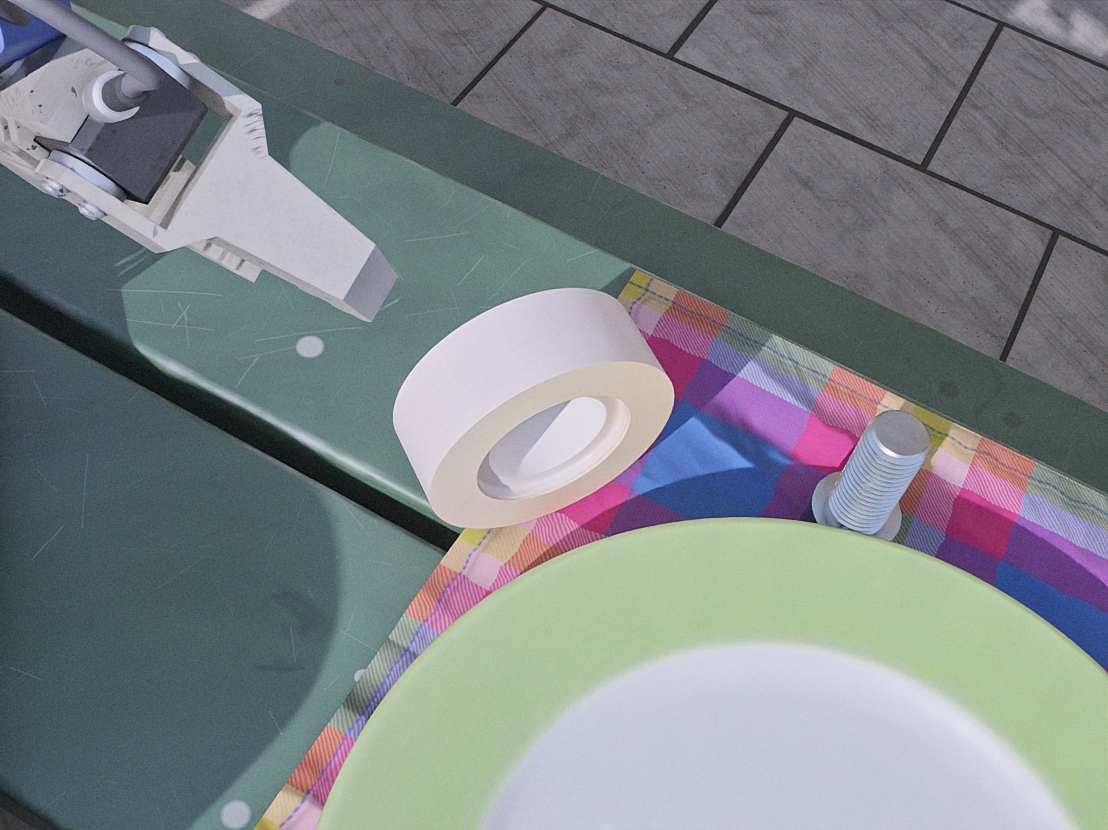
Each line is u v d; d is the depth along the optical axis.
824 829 0.373
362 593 0.410
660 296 0.491
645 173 1.546
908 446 0.382
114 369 0.476
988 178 1.607
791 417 0.465
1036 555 0.443
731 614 0.397
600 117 1.593
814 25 1.742
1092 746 0.382
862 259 1.506
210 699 0.386
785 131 1.618
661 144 1.577
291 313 0.470
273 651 0.396
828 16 1.757
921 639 0.398
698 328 0.484
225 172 0.313
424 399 0.378
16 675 0.383
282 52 0.972
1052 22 1.806
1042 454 0.832
